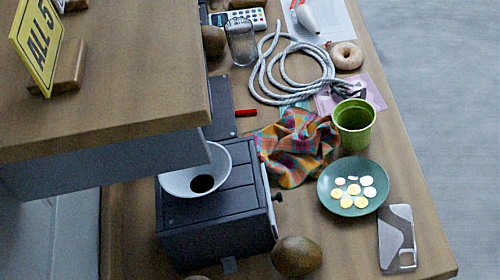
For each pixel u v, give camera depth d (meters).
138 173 0.731
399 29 2.868
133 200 1.074
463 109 2.574
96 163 0.692
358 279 1.033
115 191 1.028
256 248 1.019
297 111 1.259
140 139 0.690
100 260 0.919
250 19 1.404
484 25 2.975
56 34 0.597
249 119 1.234
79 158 0.676
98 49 0.626
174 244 0.921
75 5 0.656
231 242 0.976
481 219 2.216
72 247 0.829
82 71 0.598
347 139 1.177
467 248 2.127
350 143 1.188
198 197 0.949
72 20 0.650
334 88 1.294
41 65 0.550
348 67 1.354
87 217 0.917
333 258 1.053
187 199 0.944
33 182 0.676
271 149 1.165
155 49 0.637
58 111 0.566
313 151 1.174
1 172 0.646
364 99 1.304
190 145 0.729
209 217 0.928
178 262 0.963
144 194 1.085
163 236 0.897
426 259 1.076
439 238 1.108
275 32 1.420
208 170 0.978
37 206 0.744
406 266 1.062
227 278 1.001
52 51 0.581
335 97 1.307
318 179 1.131
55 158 0.662
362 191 1.150
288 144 1.157
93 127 0.559
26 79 0.586
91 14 0.660
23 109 0.561
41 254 0.726
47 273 0.733
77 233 0.860
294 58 1.370
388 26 2.872
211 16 1.393
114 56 0.623
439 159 2.376
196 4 0.706
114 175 0.718
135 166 0.720
